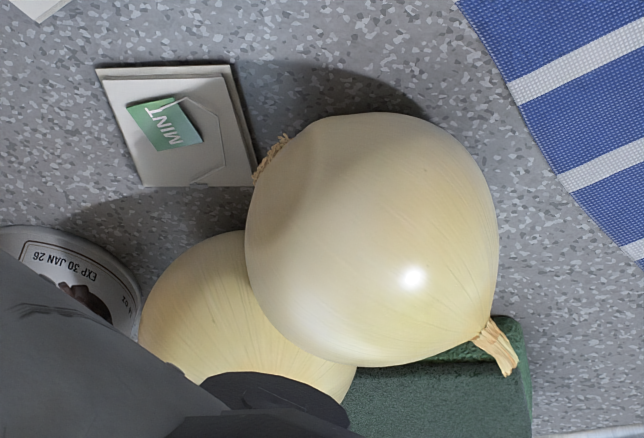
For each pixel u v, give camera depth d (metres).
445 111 0.387
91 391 0.091
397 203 0.336
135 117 0.399
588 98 0.371
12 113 0.419
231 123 0.398
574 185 0.406
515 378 0.461
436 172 0.344
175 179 0.427
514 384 0.463
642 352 0.488
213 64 0.384
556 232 0.431
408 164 0.342
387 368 0.476
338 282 0.337
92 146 0.428
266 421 0.087
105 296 0.472
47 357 0.093
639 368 0.498
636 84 0.364
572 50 0.357
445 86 0.378
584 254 0.439
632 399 0.519
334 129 0.358
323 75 0.382
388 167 0.340
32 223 0.473
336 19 0.361
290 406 0.170
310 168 0.347
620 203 0.411
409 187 0.338
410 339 0.350
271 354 0.398
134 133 0.409
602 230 0.424
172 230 0.464
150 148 0.415
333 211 0.337
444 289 0.343
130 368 0.094
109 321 0.471
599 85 0.366
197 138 0.403
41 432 0.087
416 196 0.338
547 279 0.455
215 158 0.414
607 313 0.468
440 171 0.345
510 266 0.452
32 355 0.093
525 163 0.403
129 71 0.388
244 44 0.375
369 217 0.334
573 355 0.497
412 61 0.371
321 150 0.350
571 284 0.456
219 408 0.096
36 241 0.469
